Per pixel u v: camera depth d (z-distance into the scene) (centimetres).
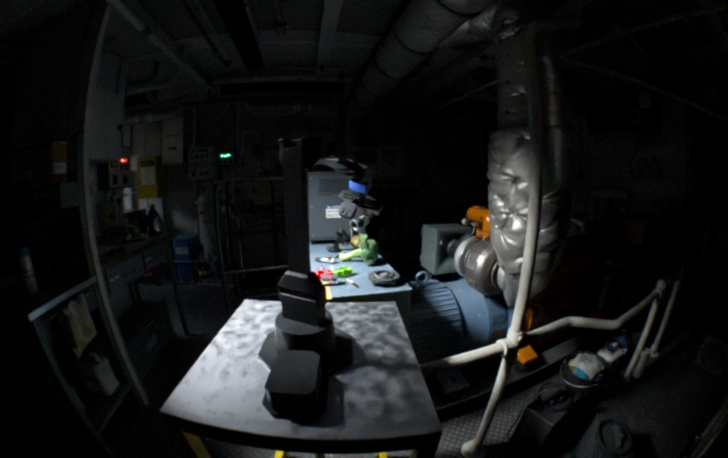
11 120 67.5
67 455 38.3
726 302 106.0
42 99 60.7
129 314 136.0
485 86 188.8
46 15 45.6
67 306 57.5
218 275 274.9
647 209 149.4
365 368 46.9
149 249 134.8
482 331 124.8
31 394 40.2
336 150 50.9
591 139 206.6
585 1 68.9
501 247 98.9
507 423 99.1
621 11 59.7
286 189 46.8
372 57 192.0
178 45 134.8
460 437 96.5
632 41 84.7
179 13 100.4
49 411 44.3
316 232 149.3
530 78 62.1
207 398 34.3
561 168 79.4
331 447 30.2
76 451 44.2
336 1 103.6
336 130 338.7
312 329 47.6
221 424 29.5
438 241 160.6
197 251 292.1
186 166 274.4
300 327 48.1
